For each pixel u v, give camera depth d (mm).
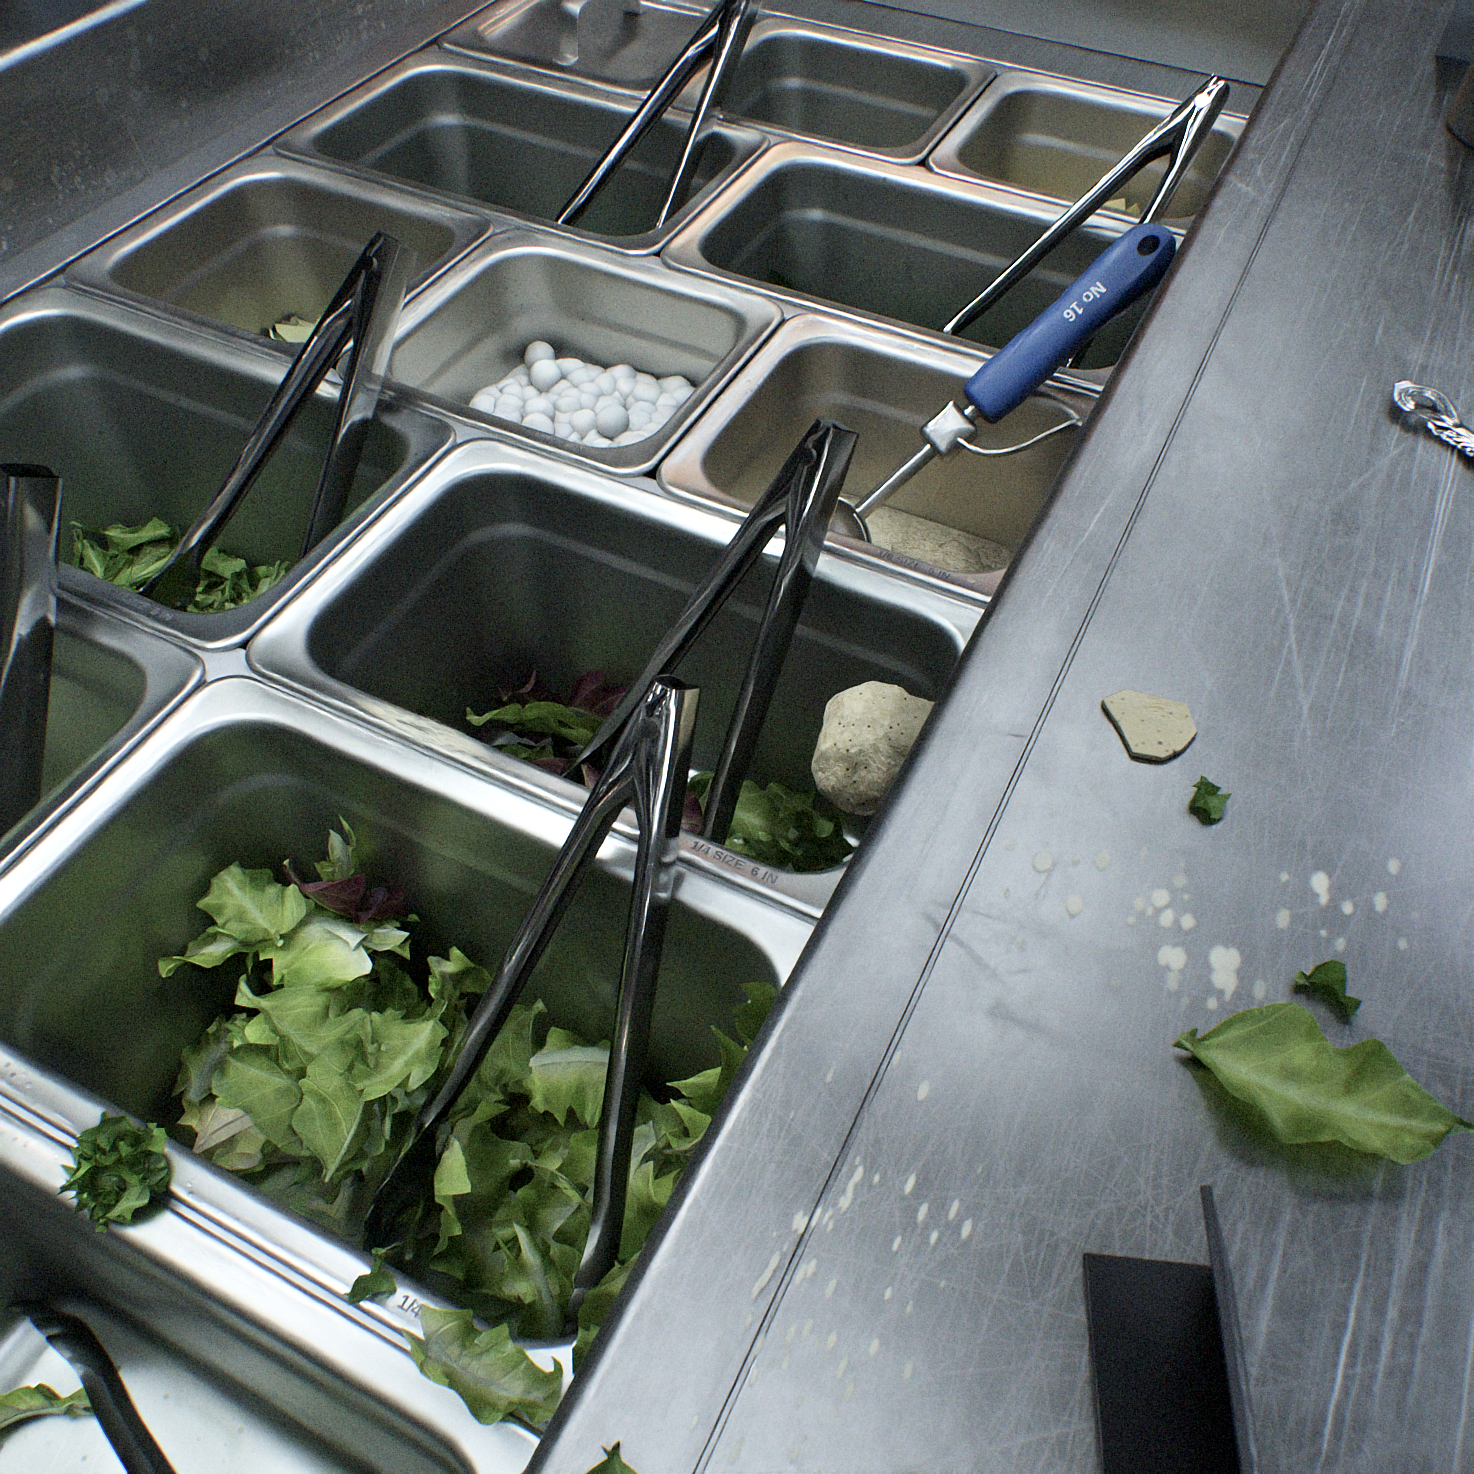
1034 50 827
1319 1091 273
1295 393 442
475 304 650
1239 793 328
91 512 680
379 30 814
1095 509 402
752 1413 232
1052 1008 287
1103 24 814
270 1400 417
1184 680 353
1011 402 565
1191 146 645
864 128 866
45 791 600
